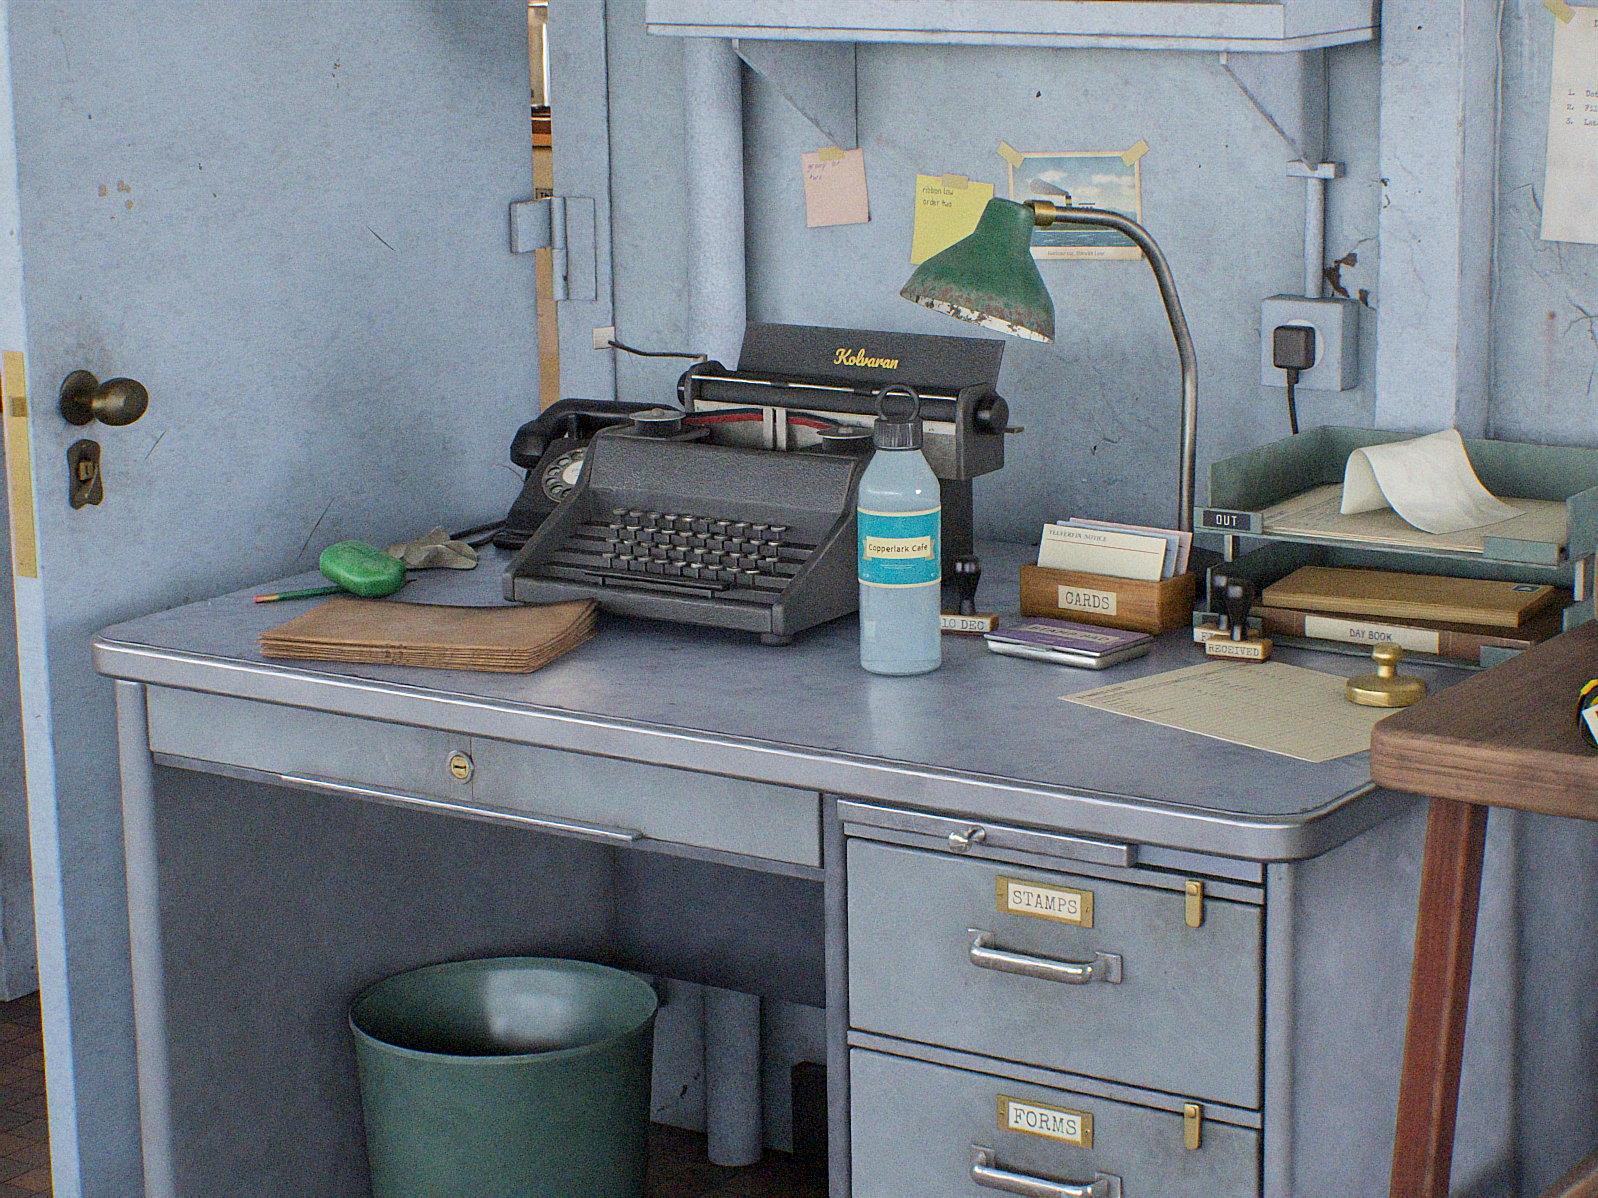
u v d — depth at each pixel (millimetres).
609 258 3918
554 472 3603
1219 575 3090
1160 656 3084
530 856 3743
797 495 3232
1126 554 3193
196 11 3463
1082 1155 2769
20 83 3285
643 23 3843
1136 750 2784
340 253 3671
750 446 3384
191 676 3160
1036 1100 2783
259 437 3600
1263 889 2641
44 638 3386
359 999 3490
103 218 3390
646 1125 3459
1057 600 3217
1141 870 2694
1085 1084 2757
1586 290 3317
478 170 3839
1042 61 3586
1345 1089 2743
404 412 3780
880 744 2815
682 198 3858
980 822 2748
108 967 3501
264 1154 3446
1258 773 2713
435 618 3191
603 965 3571
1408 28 3279
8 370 3345
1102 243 3585
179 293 3484
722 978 3813
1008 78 3611
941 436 3268
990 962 2742
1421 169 3298
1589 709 2432
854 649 3128
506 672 3067
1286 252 3477
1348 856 2703
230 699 3183
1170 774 2715
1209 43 3198
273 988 3431
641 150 3876
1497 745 2474
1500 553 2983
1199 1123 2700
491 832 3684
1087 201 3586
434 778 3068
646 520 3325
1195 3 3199
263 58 3547
